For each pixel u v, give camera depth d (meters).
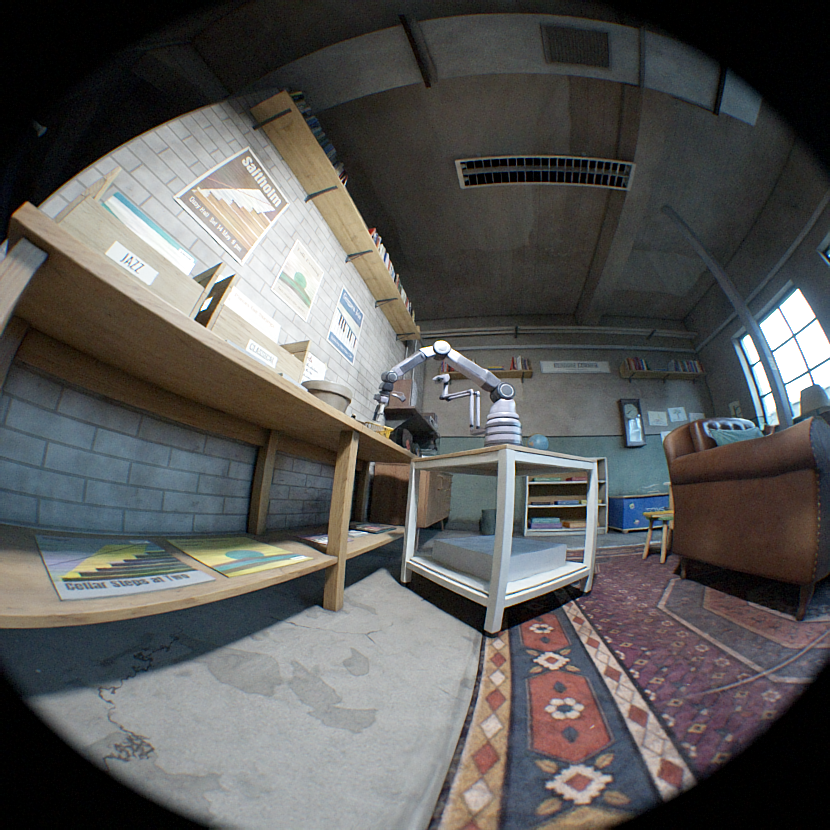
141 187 0.379
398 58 0.537
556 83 0.705
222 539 0.716
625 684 0.258
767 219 0.779
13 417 0.212
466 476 3.269
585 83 0.619
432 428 2.883
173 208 0.519
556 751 0.140
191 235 0.625
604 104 0.743
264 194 0.879
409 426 2.842
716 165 0.725
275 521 1.092
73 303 0.207
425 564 1.000
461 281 3.274
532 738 0.184
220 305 0.492
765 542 0.335
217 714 0.178
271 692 0.284
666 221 1.620
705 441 0.877
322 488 1.475
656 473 2.584
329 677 0.375
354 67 0.587
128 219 0.309
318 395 1.095
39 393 0.277
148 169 0.364
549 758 0.128
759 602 0.285
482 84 0.864
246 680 0.298
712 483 0.661
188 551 0.515
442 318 4.132
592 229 2.081
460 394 1.549
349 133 1.379
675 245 1.852
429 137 1.422
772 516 0.338
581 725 0.185
